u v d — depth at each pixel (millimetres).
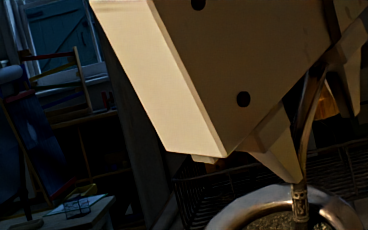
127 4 363
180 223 1509
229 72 384
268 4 397
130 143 2247
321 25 420
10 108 4905
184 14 366
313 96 442
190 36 369
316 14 417
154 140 2235
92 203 4676
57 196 4991
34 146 5005
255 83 394
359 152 1611
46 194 4897
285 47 405
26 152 4883
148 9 357
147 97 392
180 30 365
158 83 381
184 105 380
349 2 432
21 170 5418
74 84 6549
